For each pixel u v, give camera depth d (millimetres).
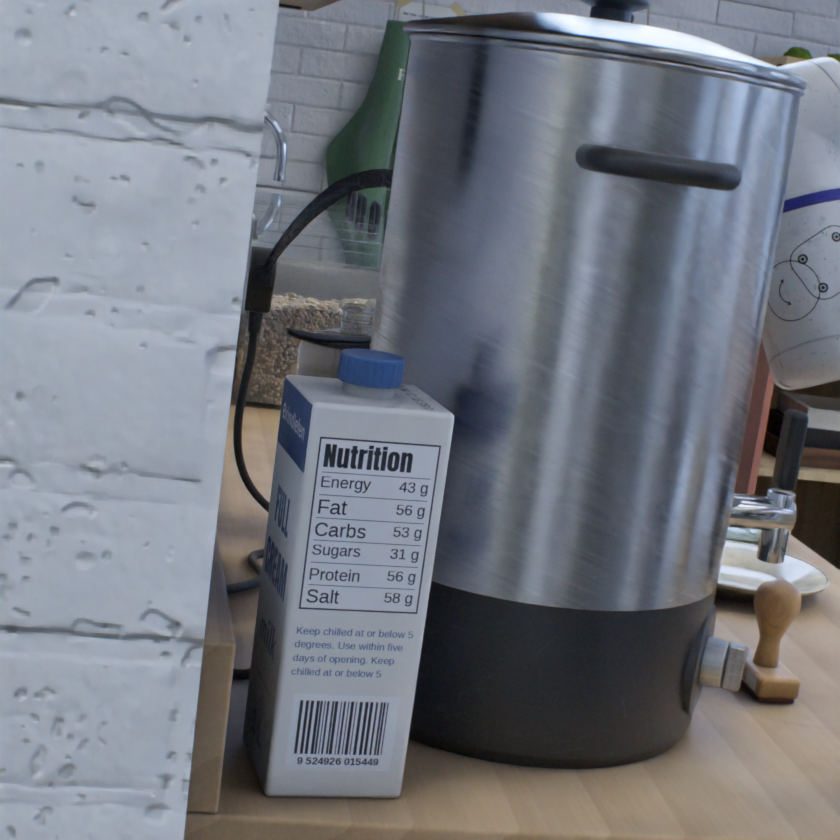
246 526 1279
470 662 864
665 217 816
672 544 867
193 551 629
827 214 1095
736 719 990
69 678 631
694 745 937
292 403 792
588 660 861
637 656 873
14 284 595
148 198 597
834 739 975
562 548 845
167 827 652
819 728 991
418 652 793
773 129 843
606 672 866
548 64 804
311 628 775
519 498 843
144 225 599
